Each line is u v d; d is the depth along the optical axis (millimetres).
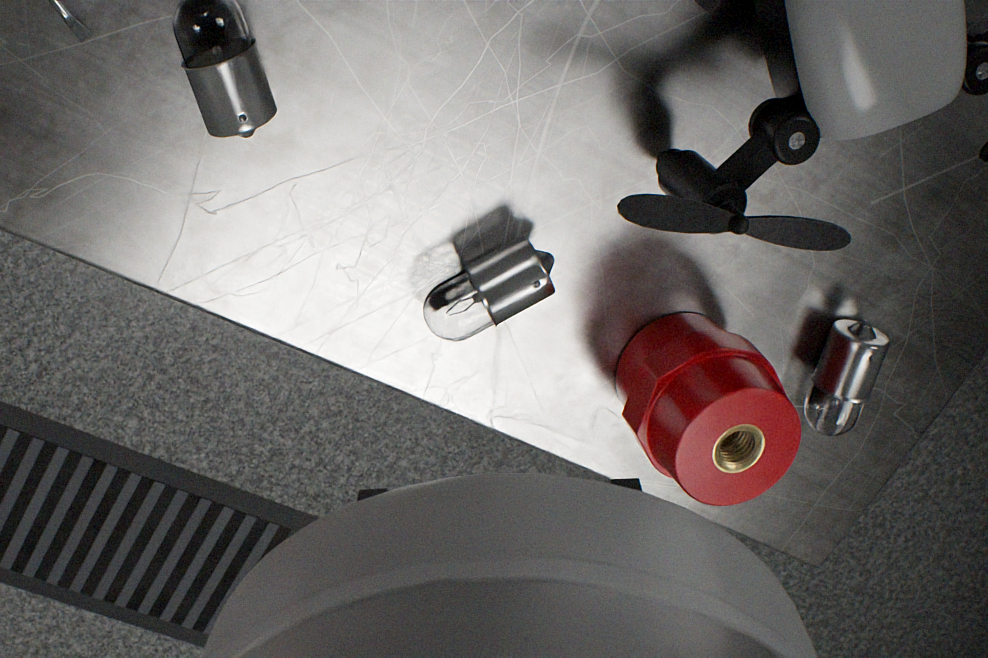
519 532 147
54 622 1452
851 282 340
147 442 1354
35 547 1394
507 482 160
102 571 1422
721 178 287
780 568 1570
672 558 145
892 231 334
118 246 307
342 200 309
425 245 318
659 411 318
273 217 309
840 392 340
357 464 1404
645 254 328
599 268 328
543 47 297
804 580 1586
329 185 307
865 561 1587
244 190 304
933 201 331
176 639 1489
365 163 305
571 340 337
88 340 1286
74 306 1266
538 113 305
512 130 306
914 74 267
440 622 107
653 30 298
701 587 141
